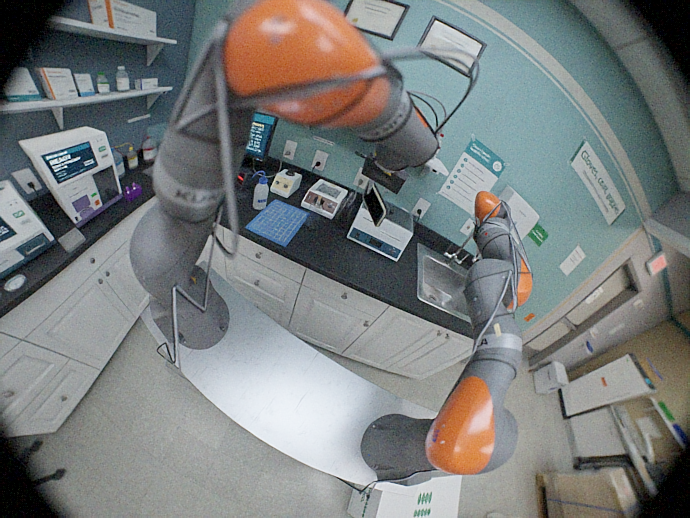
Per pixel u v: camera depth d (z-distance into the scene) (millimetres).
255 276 1111
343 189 1268
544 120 622
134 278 863
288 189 1124
